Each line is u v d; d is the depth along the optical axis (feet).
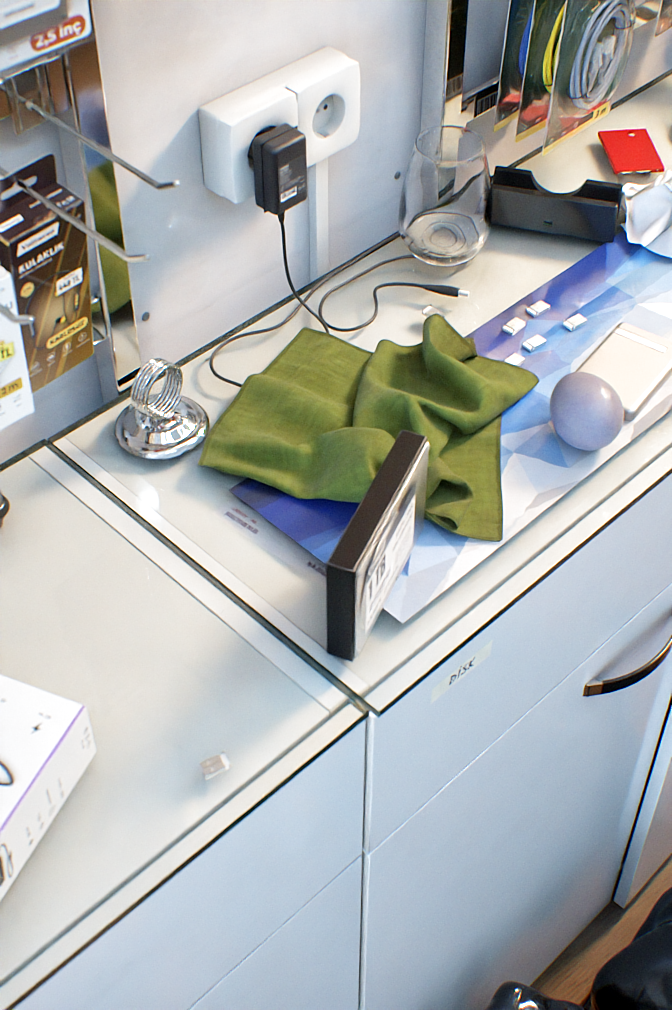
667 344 4.060
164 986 3.218
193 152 3.847
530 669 3.840
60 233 3.097
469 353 4.027
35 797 2.874
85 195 3.526
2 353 3.010
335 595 3.132
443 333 3.995
